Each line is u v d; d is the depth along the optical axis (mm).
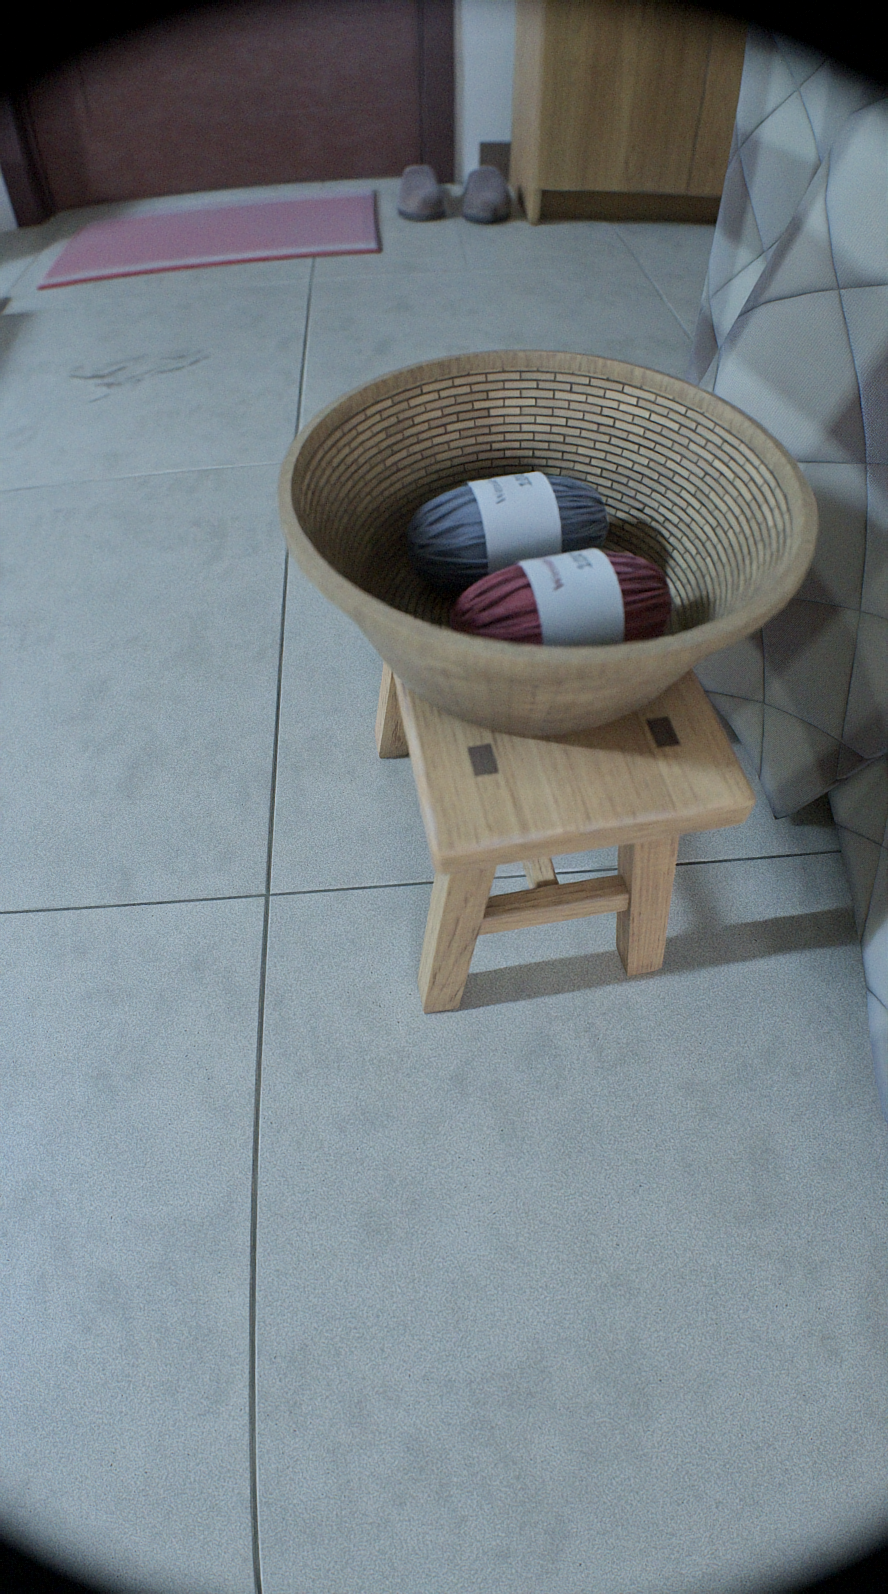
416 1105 493
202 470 896
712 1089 496
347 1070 505
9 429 973
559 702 305
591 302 1166
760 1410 391
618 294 1187
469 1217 455
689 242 1347
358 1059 509
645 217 1412
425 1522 364
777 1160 470
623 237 1351
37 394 1026
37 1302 423
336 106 1444
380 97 1433
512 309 1147
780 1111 487
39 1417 387
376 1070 505
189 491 872
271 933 561
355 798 627
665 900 461
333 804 624
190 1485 371
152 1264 438
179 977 542
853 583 449
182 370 1046
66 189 1508
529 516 362
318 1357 412
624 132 1225
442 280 1216
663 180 1301
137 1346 412
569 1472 377
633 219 1415
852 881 507
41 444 945
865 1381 396
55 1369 402
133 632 739
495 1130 484
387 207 1453
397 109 1458
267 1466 379
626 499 413
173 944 556
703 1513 362
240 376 1029
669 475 392
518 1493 372
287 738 663
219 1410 395
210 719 676
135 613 755
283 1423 392
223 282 1234
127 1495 366
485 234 1350
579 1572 347
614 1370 407
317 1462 381
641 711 365
